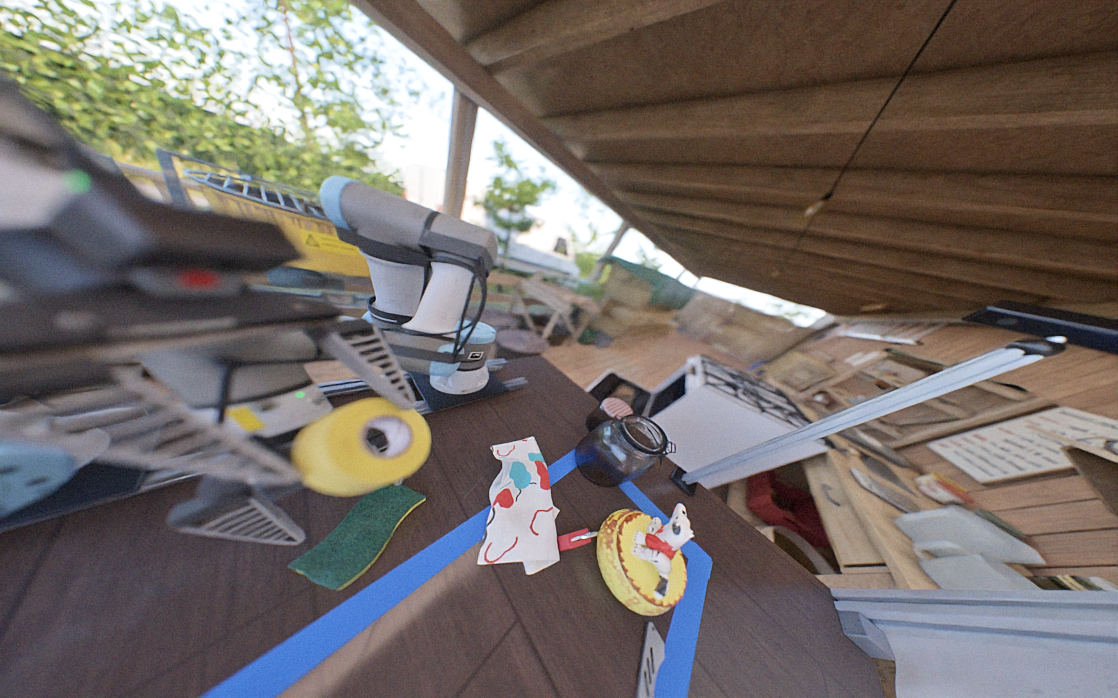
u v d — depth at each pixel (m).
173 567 0.205
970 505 1.006
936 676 0.304
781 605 0.353
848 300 3.459
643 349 4.064
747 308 6.415
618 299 3.280
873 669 0.320
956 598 0.306
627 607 0.288
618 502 0.414
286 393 0.177
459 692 0.199
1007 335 1.666
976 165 0.938
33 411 0.074
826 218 1.617
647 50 0.936
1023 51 0.603
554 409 0.588
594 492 0.416
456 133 1.303
